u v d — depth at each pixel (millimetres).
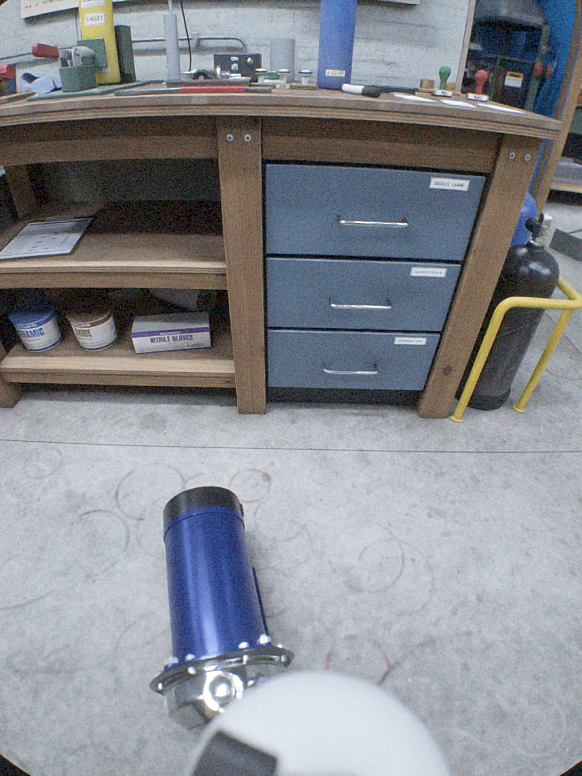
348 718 228
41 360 1236
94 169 1380
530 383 1288
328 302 1059
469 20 1085
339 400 1354
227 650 588
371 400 1354
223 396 1372
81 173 1387
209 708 541
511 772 609
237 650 592
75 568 903
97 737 649
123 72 947
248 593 717
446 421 1315
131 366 1227
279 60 1073
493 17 2429
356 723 225
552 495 1100
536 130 748
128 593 868
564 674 747
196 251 1069
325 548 972
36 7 1005
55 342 1288
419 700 725
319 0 1067
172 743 656
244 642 606
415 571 932
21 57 1123
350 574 925
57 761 601
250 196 871
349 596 885
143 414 1295
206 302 1460
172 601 704
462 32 1110
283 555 956
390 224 886
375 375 1222
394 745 216
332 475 1138
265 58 1173
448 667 771
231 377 1236
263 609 855
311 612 857
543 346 1672
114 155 820
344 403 1365
